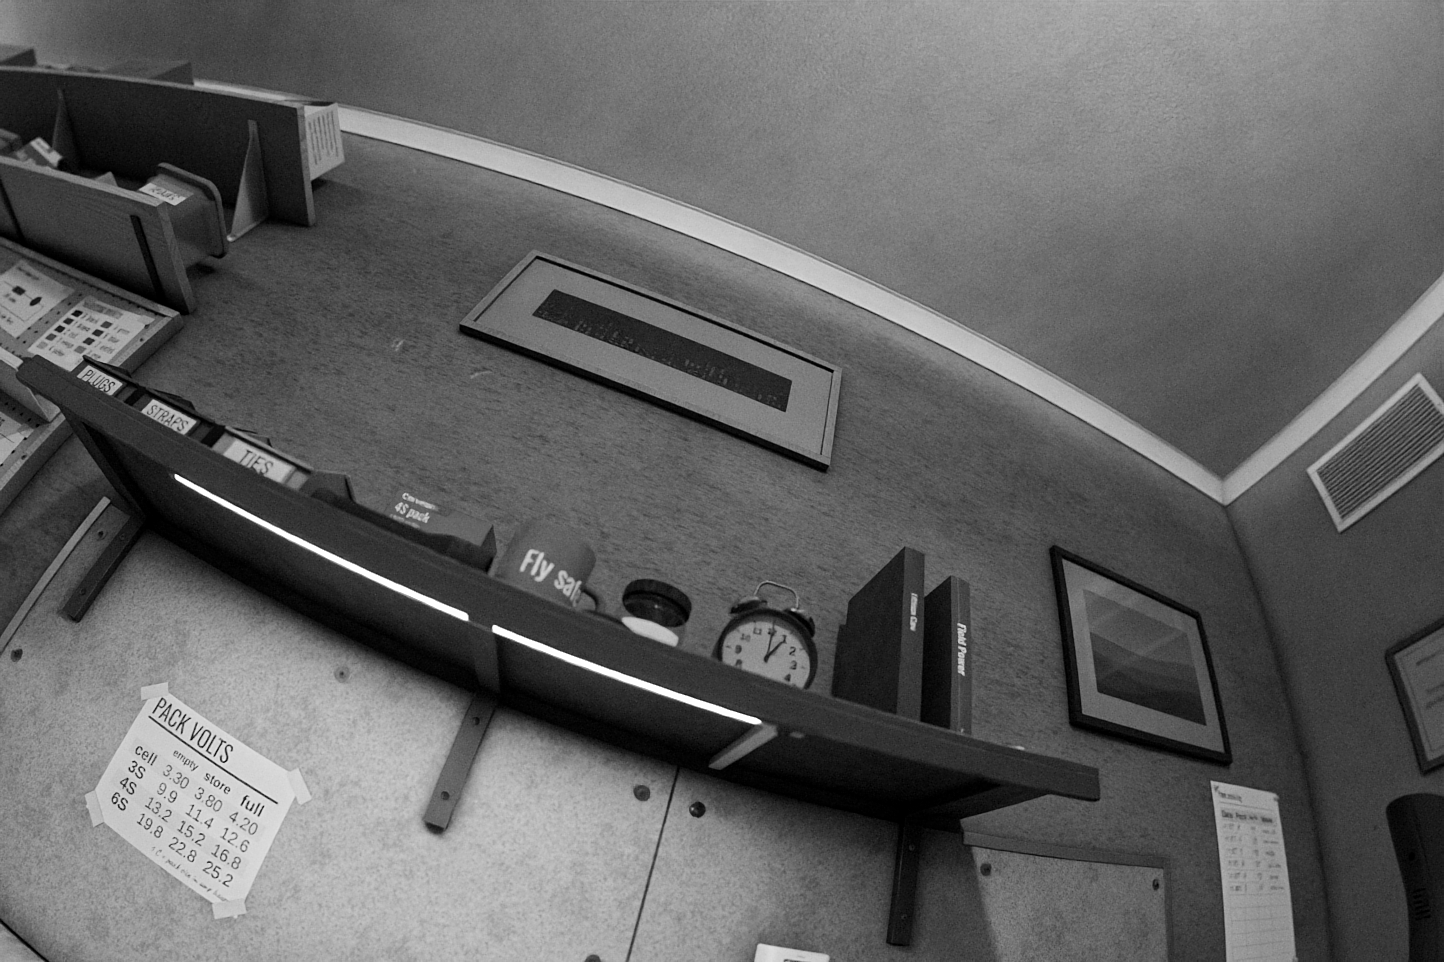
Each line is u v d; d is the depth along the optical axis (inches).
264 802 16.12
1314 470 44.29
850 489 35.84
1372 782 28.70
